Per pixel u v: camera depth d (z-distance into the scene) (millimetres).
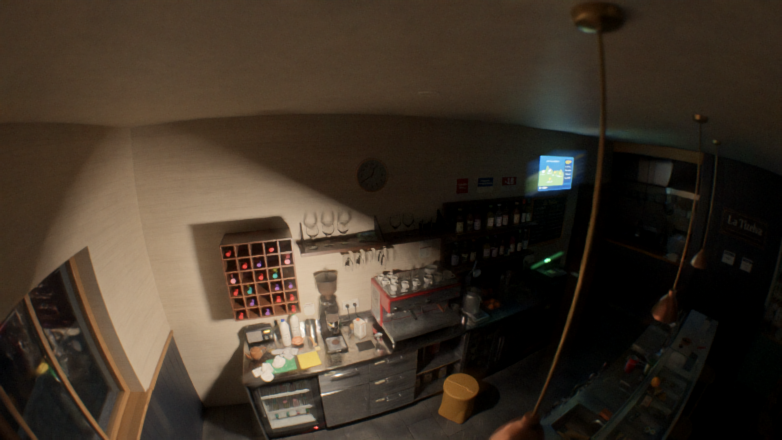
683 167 3693
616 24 309
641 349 1871
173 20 366
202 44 514
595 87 834
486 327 2684
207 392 2377
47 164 749
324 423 2283
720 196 2221
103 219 1305
